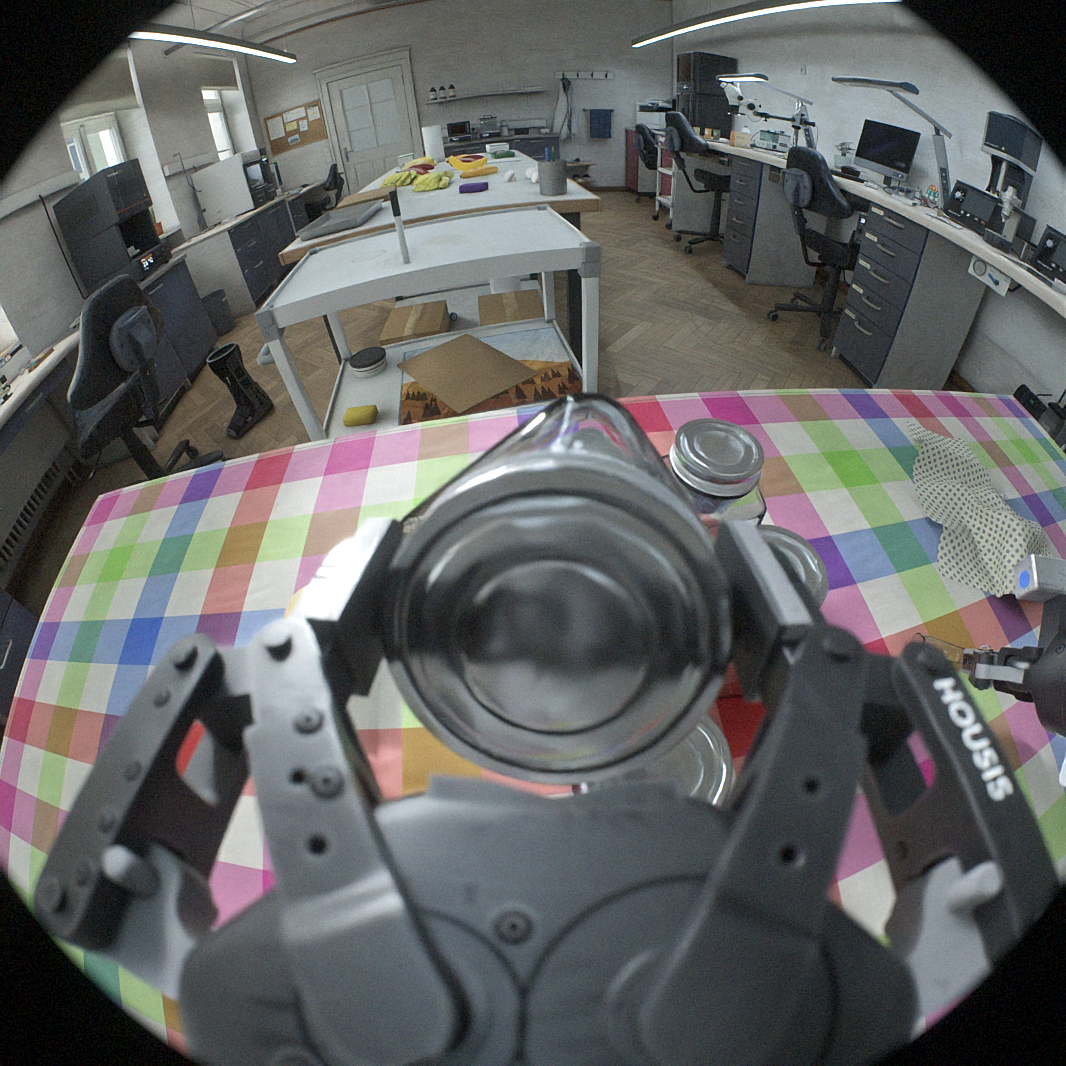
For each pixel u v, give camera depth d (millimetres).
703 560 79
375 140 4158
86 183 1173
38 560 1472
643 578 81
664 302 2441
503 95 3954
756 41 2216
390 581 86
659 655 84
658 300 2461
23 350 1217
